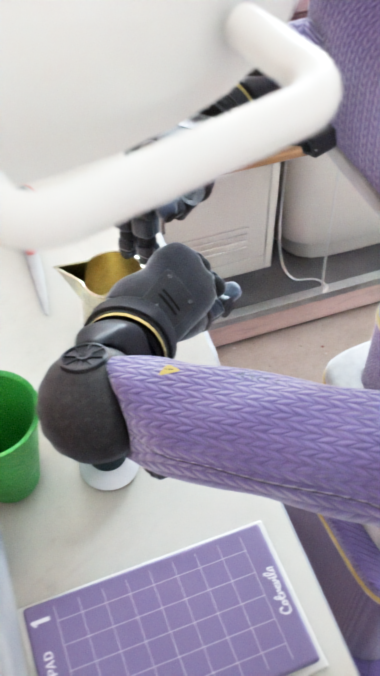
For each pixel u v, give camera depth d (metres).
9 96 0.143
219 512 0.639
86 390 0.423
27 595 0.597
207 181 0.135
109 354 0.442
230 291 0.616
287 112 0.137
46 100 0.146
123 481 0.654
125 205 0.126
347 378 1.017
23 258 0.835
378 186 0.656
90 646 0.558
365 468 0.352
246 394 0.389
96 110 0.153
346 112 0.662
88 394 0.423
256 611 0.572
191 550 0.603
